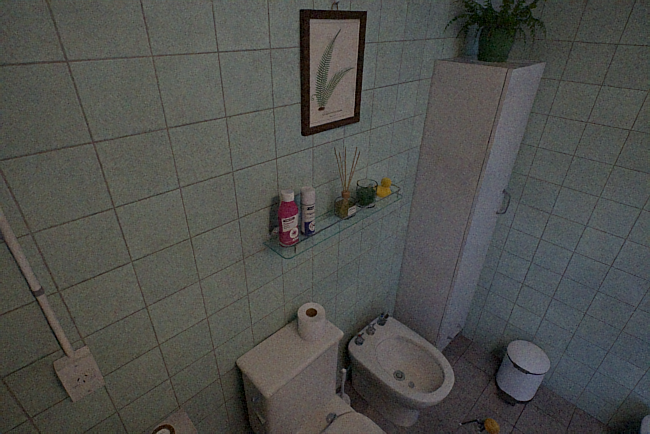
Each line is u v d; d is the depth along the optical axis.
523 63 1.404
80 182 0.703
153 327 0.956
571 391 1.930
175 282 0.953
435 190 1.662
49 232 0.697
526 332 2.006
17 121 0.601
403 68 1.324
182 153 0.831
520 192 1.766
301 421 1.390
